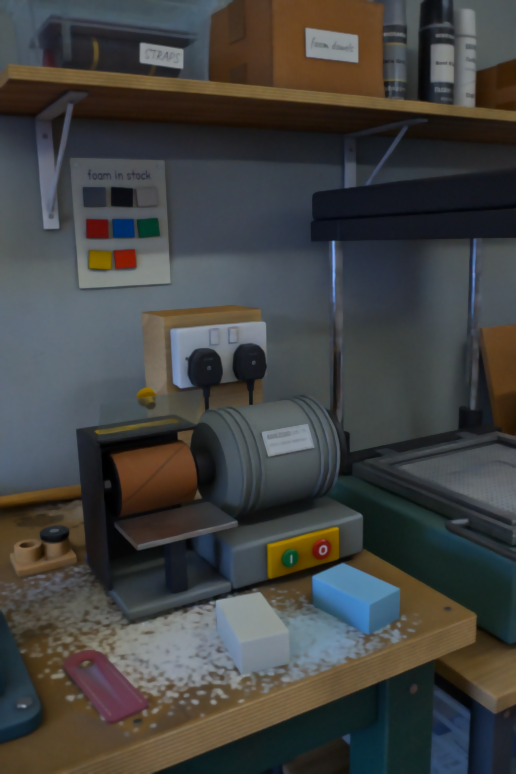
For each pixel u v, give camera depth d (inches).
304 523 34.14
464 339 62.95
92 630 29.63
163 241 47.41
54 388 45.60
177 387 41.27
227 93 38.11
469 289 55.42
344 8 41.96
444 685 37.48
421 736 31.47
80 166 43.91
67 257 44.63
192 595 30.98
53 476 46.52
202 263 49.27
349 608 29.36
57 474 46.63
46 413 45.61
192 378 39.68
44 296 44.32
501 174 33.96
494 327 61.65
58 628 29.84
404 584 32.89
